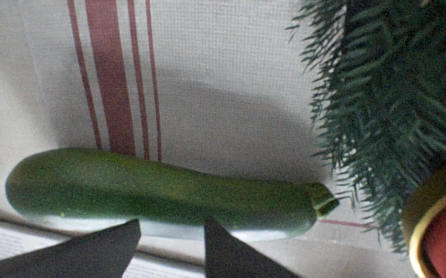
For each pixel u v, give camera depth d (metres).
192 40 0.136
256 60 0.136
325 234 0.182
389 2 0.074
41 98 0.168
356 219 0.173
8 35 0.152
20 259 0.075
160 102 0.155
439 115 0.086
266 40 0.131
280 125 0.151
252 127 0.154
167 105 0.155
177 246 0.213
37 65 0.155
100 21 0.139
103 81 0.154
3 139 0.188
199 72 0.144
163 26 0.135
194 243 0.209
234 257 0.066
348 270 0.198
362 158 0.100
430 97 0.075
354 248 0.187
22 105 0.172
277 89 0.141
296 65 0.134
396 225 0.109
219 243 0.079
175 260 0.220
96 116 0.166
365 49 0.081
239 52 0.136
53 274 0.077
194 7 0.129
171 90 0.151
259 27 0.129
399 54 0.077
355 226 0.175
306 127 0.149
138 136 0.168
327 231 0.181
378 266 0.192
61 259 0.080
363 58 0.088
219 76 0.143
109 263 0.102
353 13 0.092
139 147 0.172
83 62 0.150
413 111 0.081
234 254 0.068
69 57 0.150
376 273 0.195
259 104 0.147
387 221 0.111
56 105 0.166
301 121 0.148
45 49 0.150
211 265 0.062
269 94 0.143
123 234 0.112
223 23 0.130
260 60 0.136
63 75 0.156
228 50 0.136
